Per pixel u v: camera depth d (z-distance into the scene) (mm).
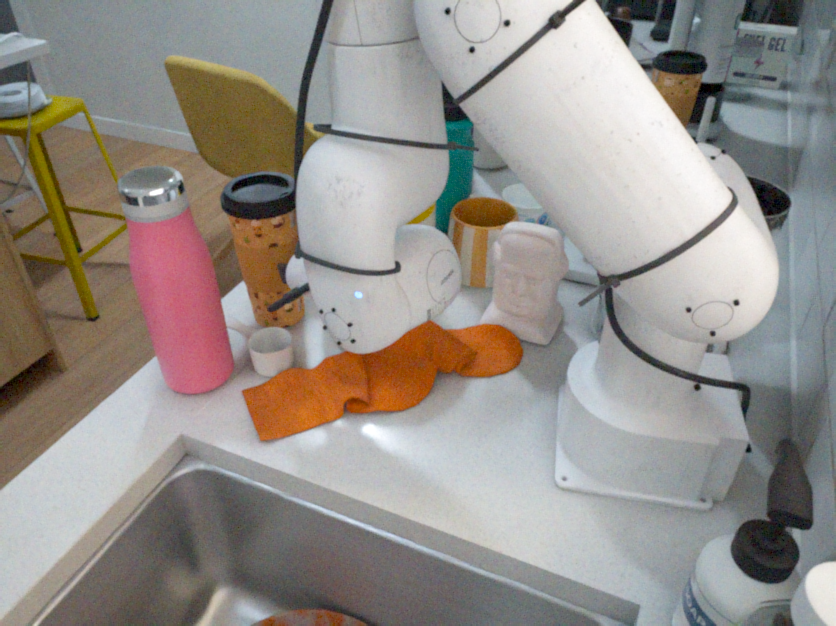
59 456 602
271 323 744
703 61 1013
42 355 1962
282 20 2793
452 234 805
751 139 1183
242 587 736
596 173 326
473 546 532
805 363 655
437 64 328
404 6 402
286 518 625
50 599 522
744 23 1401
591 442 553
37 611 512
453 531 538
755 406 650
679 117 1057
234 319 711
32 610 507
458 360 685
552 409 648
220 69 1840
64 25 3298
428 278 515
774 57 1369
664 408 531
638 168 323
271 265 692
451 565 555
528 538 532
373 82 426
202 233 2736
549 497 564
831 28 1046
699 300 357
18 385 2008
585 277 811
